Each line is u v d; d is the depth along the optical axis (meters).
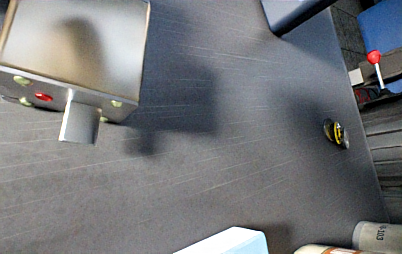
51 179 0.090
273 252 0.153
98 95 0.079
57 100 0.085
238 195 0.145
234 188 0.144
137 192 0.109
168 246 0.112
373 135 0.449
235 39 0.175
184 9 0.151
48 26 0.074
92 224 0.095
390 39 0.847
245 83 0.172
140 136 0.115
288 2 0.185
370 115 0.482
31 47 0.070
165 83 0.130
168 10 0.143
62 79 0.073
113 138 0.107
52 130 0.094
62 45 0.075
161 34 0.136
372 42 0.891
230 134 0.152
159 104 0.125
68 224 0.090
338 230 0.205
